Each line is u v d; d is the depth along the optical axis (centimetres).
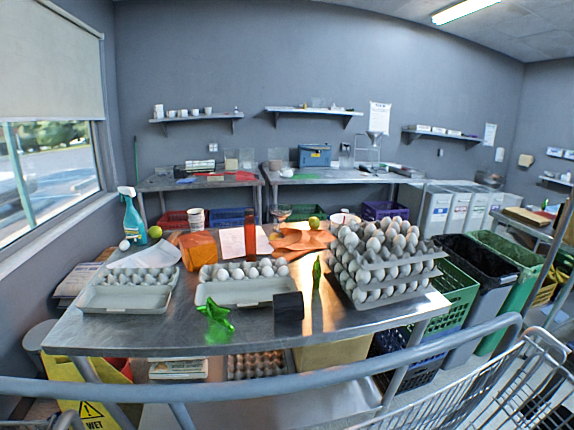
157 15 209.0
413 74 281.1
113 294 69.7
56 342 49.6
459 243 149.9
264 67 252.4
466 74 291.3
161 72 233.6
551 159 285.7
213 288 75.2
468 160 345.1
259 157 289.8
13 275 101.1
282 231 115.6
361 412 92.8
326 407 96.2
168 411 90.3
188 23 219.1
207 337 58.5
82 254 173.0
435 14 219.4
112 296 69.0
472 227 294.5
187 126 261.4
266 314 67.5
